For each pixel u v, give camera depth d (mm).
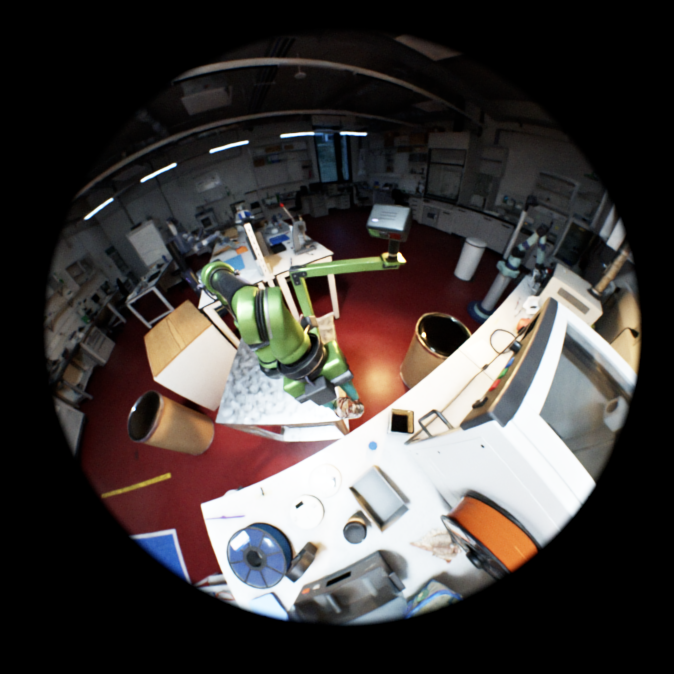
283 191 5466
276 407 634
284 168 4716
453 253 3308
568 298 620
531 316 818
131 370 1799
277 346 175
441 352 1007
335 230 4731
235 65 539
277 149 4157
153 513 655
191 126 2081
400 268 2941
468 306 2090
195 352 1136
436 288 2476
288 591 193
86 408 1219
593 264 978
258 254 1193
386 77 1096
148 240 2519
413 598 159
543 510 79
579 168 1038
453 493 292
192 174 3496
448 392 607
